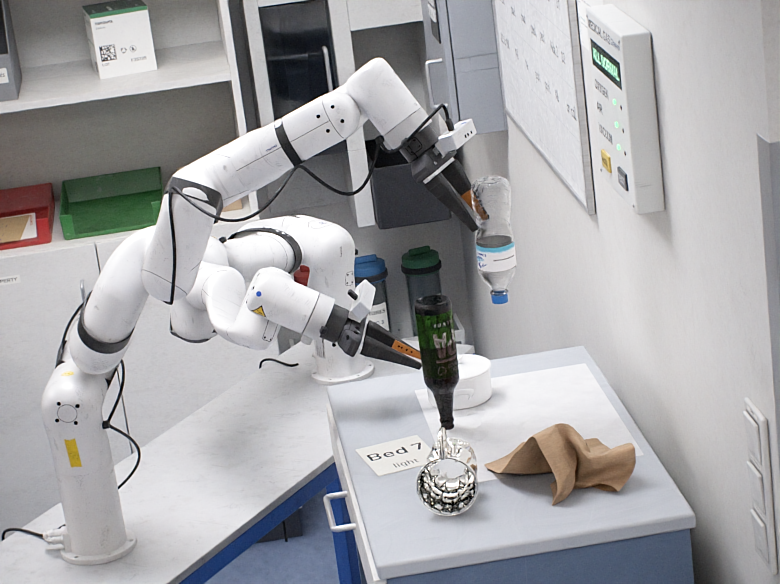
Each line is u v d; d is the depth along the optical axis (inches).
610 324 143.23
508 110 170.71
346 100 124.71
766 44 94.96
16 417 201.35
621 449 120.24
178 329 145.86
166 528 138.53
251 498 141.49
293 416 154.89
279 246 154.83
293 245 155.32
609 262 140.05
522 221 175.89
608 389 135.40
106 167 212.77
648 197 119.87
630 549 116.97
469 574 116.21
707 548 123.57
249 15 198.52
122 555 135.07
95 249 197.26
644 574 117.56
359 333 134.34
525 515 118.73
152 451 151.75
